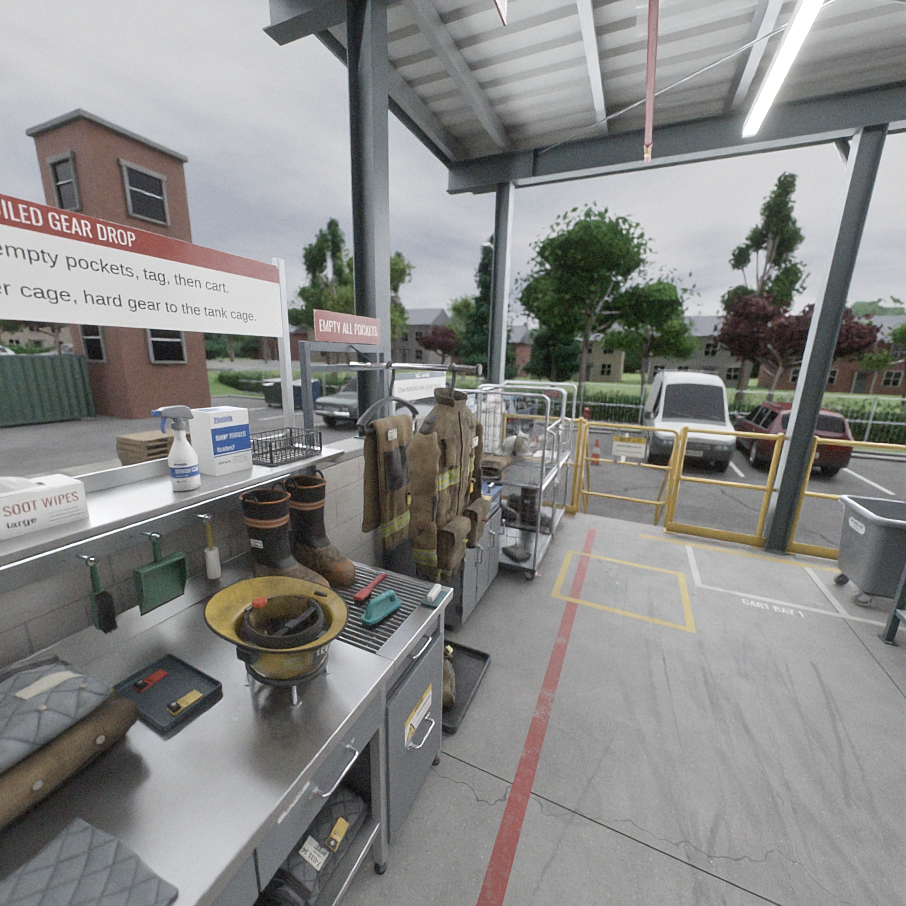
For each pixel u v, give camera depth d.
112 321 1.082
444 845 1.463
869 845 1.495
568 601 2.953
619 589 3.125
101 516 0.949
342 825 1.243
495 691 2.143
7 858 0.712
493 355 4.592
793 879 1.391
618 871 1.401
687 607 2.915
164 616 1.343
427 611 1.427
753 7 2.586
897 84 2.923
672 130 3.523
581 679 2.237
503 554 3.337
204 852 0.727
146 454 9.165
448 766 1.745
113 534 1.161
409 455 1.636
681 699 2.121
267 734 0.954
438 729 1.669
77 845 0.725
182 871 0.700
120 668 1.139
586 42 2.621
